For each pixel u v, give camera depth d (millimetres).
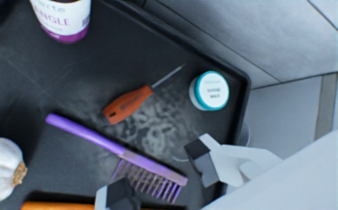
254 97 646
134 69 269
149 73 279
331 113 422
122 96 238
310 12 330
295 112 496
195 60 317
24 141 207
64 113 226
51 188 213
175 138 286
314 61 443
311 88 485
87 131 223
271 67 517
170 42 298
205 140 96
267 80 587
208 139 95
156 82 282
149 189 257
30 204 194
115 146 236
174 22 466
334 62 426
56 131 221
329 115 424
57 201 214
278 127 522
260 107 605
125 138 254
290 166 54
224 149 84
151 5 435
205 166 88
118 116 229
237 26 414
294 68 490
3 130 200
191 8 406
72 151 226
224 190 292
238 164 78
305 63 459
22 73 212
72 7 162
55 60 228
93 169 234
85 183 228
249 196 50
